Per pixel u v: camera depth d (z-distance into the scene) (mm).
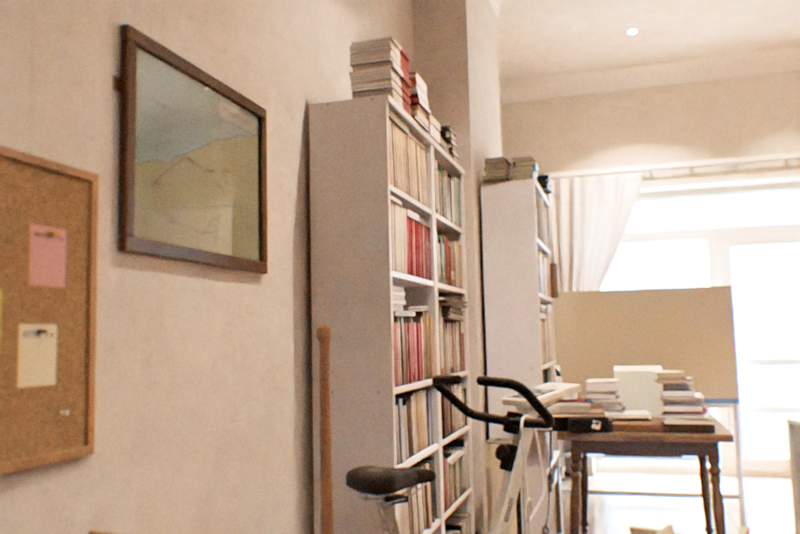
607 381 3813
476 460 3755
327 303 2480
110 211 1568
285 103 2433
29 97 1367
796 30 5757
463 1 3989
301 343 2456
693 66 6374
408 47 3949
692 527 4624
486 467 3501
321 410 1779
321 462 1767
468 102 3932
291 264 2414
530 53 6099
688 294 4694
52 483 1373
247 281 2125
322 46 2771
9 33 1329
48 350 1362
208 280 1925
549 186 4462
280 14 2431
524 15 5370
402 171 2677
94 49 1546
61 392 1390
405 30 3908
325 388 1781
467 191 3891
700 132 6349
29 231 1335
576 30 5657
